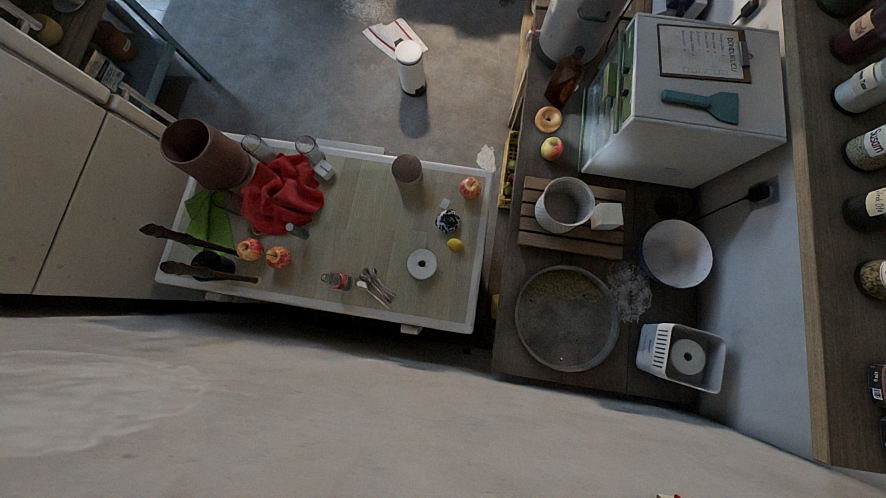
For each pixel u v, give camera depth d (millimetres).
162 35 1708
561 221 934
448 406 587
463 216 1000
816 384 464
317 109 2039
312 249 981
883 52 569
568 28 938
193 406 406
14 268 692
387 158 1042
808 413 621
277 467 304
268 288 957
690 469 466
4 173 654
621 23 1120
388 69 2097
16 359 465
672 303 933
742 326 791
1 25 617
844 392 453
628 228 980
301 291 955
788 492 436
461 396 672
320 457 335
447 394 670
